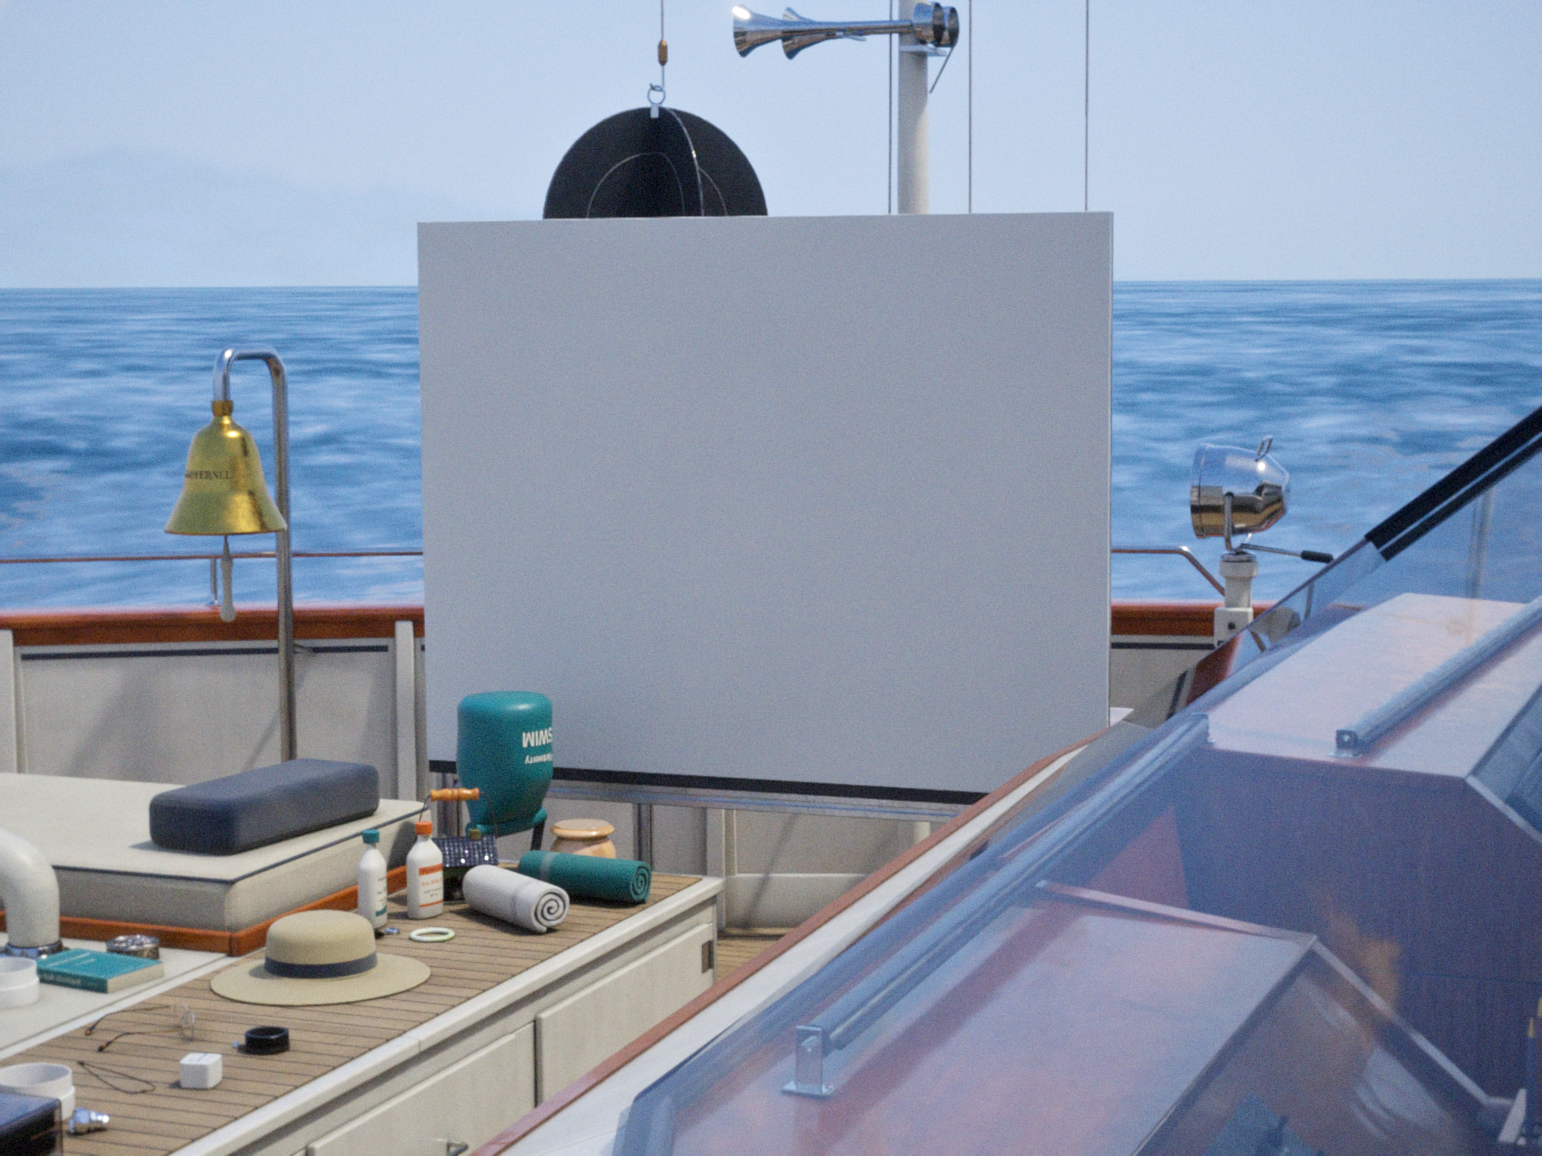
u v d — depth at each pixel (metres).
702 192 6.838
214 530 6.737
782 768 5.330
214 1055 3.927
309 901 4.987
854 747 5.274
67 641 7.207
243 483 6.795
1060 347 5.055
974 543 5.150
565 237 5.373
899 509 5.194
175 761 7.287
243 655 7.282
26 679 7.203
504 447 5.464
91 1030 4.180
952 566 5.170
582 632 5.447
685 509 5.344
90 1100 3.844
